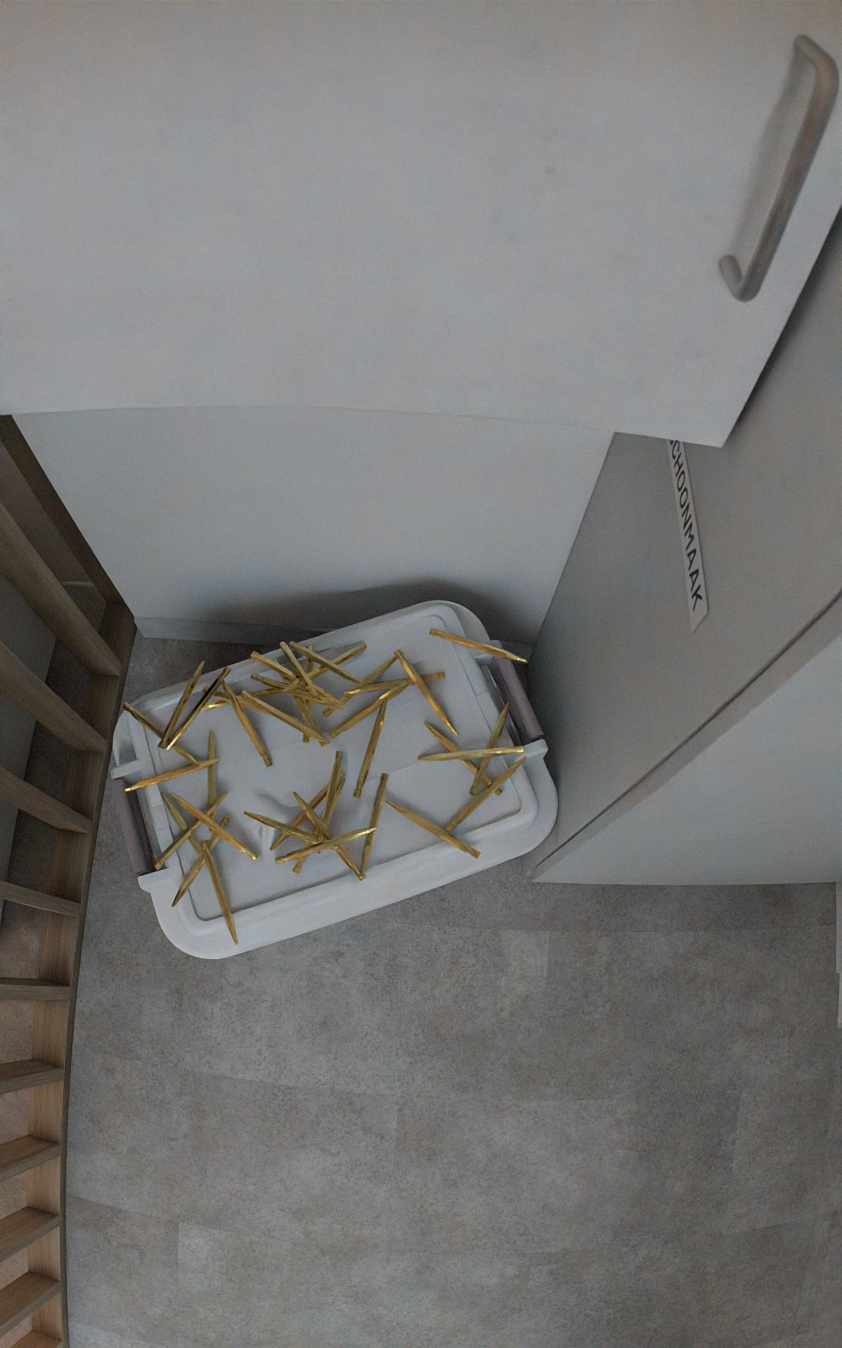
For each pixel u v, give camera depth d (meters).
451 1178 1.049
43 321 0.392
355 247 0.346
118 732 1.027
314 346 0.417
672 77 0.229
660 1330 0.903
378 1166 1.057
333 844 0.894
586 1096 1.102
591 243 0.329
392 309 0.387
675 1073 1.111
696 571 0.531
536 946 1.205
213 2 0.209
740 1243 0.968
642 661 0.665
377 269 0.360
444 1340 0.916
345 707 0.971
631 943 1.204
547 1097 1.103
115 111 0.260
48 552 1.285
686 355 0.392
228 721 0.997
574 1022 1.154
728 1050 1.123
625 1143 1.065
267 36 0.228
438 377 0.436
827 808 0.644
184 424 0.848
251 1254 0.983
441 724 0.998
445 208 0.319
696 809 0.660
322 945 1.205
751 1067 1.107
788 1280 0.921
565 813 0.950
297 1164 1.056
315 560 1.131
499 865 1.259
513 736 1.029
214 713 1.001
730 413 0.431
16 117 0.253
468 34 0.225
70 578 1.377
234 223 0.332
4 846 1.213
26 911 1.210
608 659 0.793
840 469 0.318
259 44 0.232
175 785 0.963
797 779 0.555
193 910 0.894
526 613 1.236
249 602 1.274
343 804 0.956
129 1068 1.111
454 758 0.962
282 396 0.460
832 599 0.331
